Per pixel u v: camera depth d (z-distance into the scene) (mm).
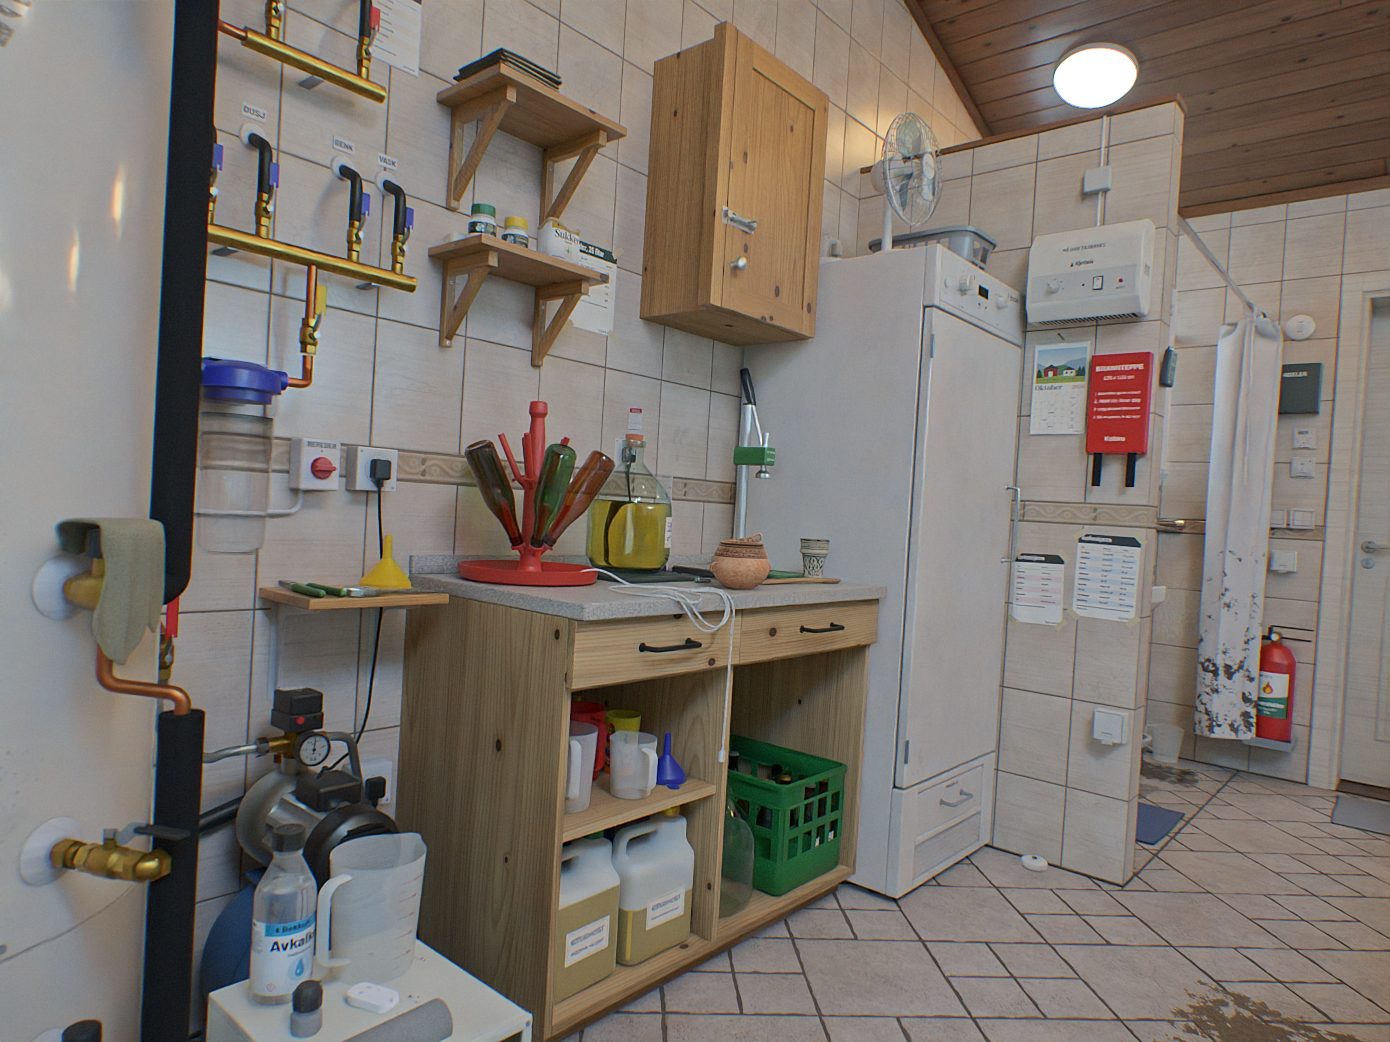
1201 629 3688
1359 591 3694
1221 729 3614
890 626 2286
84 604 882
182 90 940
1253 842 2899
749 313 2202
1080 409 2566
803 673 2403
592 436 2199
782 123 2273
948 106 3560
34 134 854
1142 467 2464
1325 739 3592
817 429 2449
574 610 1489
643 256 2295
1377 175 3531
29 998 899
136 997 1087
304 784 1441
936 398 2266
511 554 2026
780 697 2450
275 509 1618
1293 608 3684
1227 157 3640
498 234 1955
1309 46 3060
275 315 1599
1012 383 2642
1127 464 2459
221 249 1491
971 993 1859
